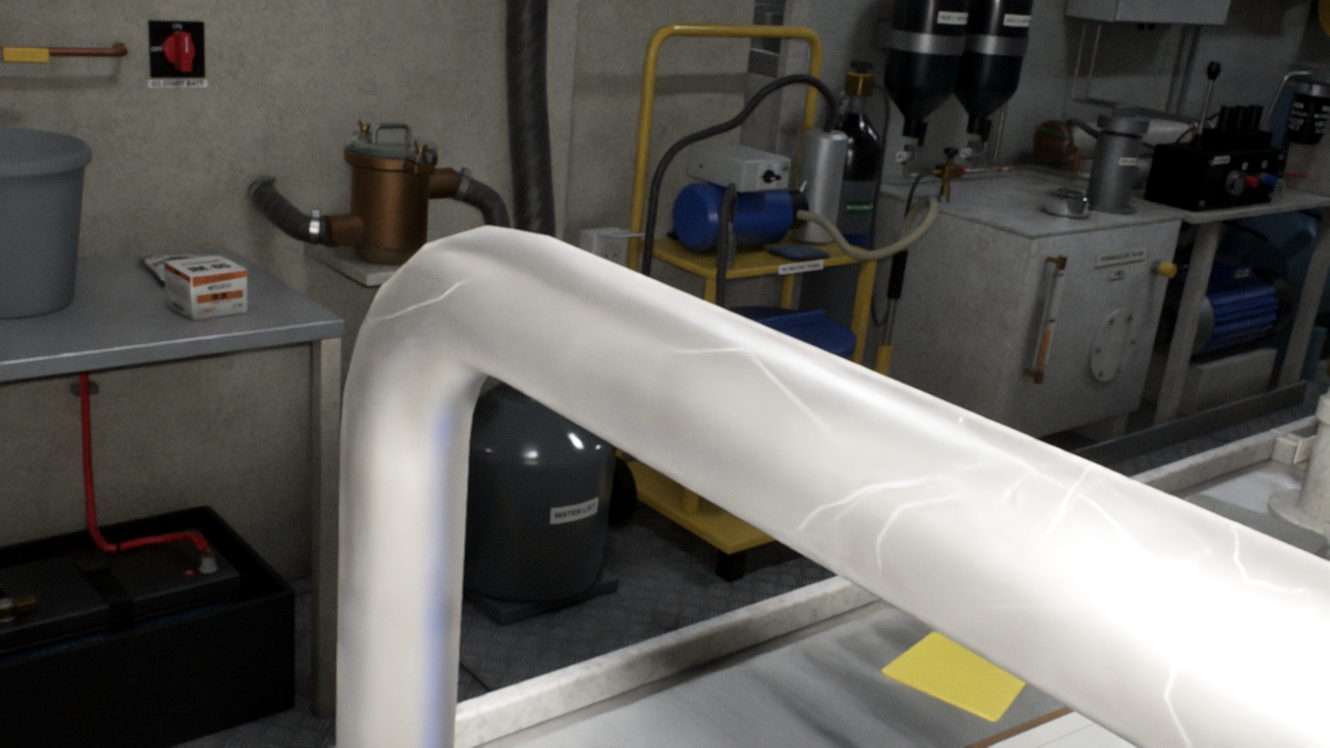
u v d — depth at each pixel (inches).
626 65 101.71
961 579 5.33
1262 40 169.31
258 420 88.44
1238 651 4.53
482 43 90.10
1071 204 118.08
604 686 27.28
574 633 90.98
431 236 92.37
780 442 6.10
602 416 7.12
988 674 29.73
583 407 7.25
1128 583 4.86
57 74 73.86
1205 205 128.09
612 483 94.87
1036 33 139.73
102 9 74.27
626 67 101.77
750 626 29.71
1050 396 120.56
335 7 82.77
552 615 92.98
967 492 5.41
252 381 87.27
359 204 81.44
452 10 87.90
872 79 116.52
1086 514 5.12
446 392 9.12
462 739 25.23
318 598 76.54
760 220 100.73
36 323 66.56
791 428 6.09
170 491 86.06
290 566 93.63
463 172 85.20
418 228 82.55
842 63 122.98
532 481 88.55
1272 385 155.99
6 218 64.55
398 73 86.88
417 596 9.83
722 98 108.89
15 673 67.95
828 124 105.30
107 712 71.94
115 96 76.18
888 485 5.65
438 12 87.31
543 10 86.96
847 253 98.87
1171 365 135.13
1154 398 145.43
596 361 7.09
